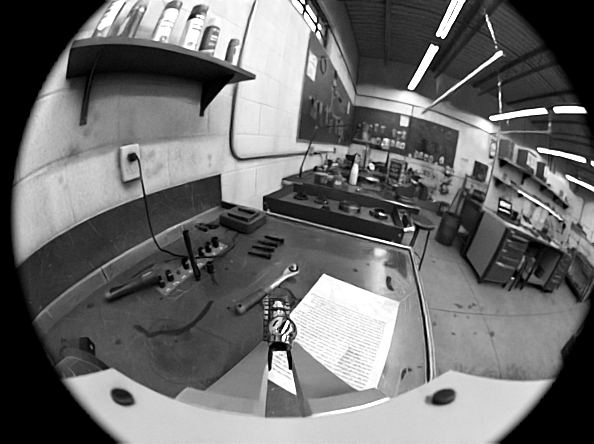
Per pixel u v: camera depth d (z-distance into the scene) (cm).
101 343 12.0
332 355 25.6
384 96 388.9
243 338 26.7
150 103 36.7
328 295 39.6
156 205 50.5
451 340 95.6
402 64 330.9
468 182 380.9
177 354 19.6
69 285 15.9
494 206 174.3
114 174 33.1
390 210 119.2
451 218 236.1
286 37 86.6
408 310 35.5
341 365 23.7
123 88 24.4
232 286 38.3
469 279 168.3
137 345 17.1
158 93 37.7
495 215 152.0
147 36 19.6
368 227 86.1
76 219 21.4
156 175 49.5
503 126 268.5
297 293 39.4
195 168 66.9
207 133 66.9
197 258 43.0
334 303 37.5
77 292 17.3
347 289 41.9
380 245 63.5
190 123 56.5
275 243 55.5
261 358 7.7
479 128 308.8
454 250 238.3
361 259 54.4
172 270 38.1
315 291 40.5
